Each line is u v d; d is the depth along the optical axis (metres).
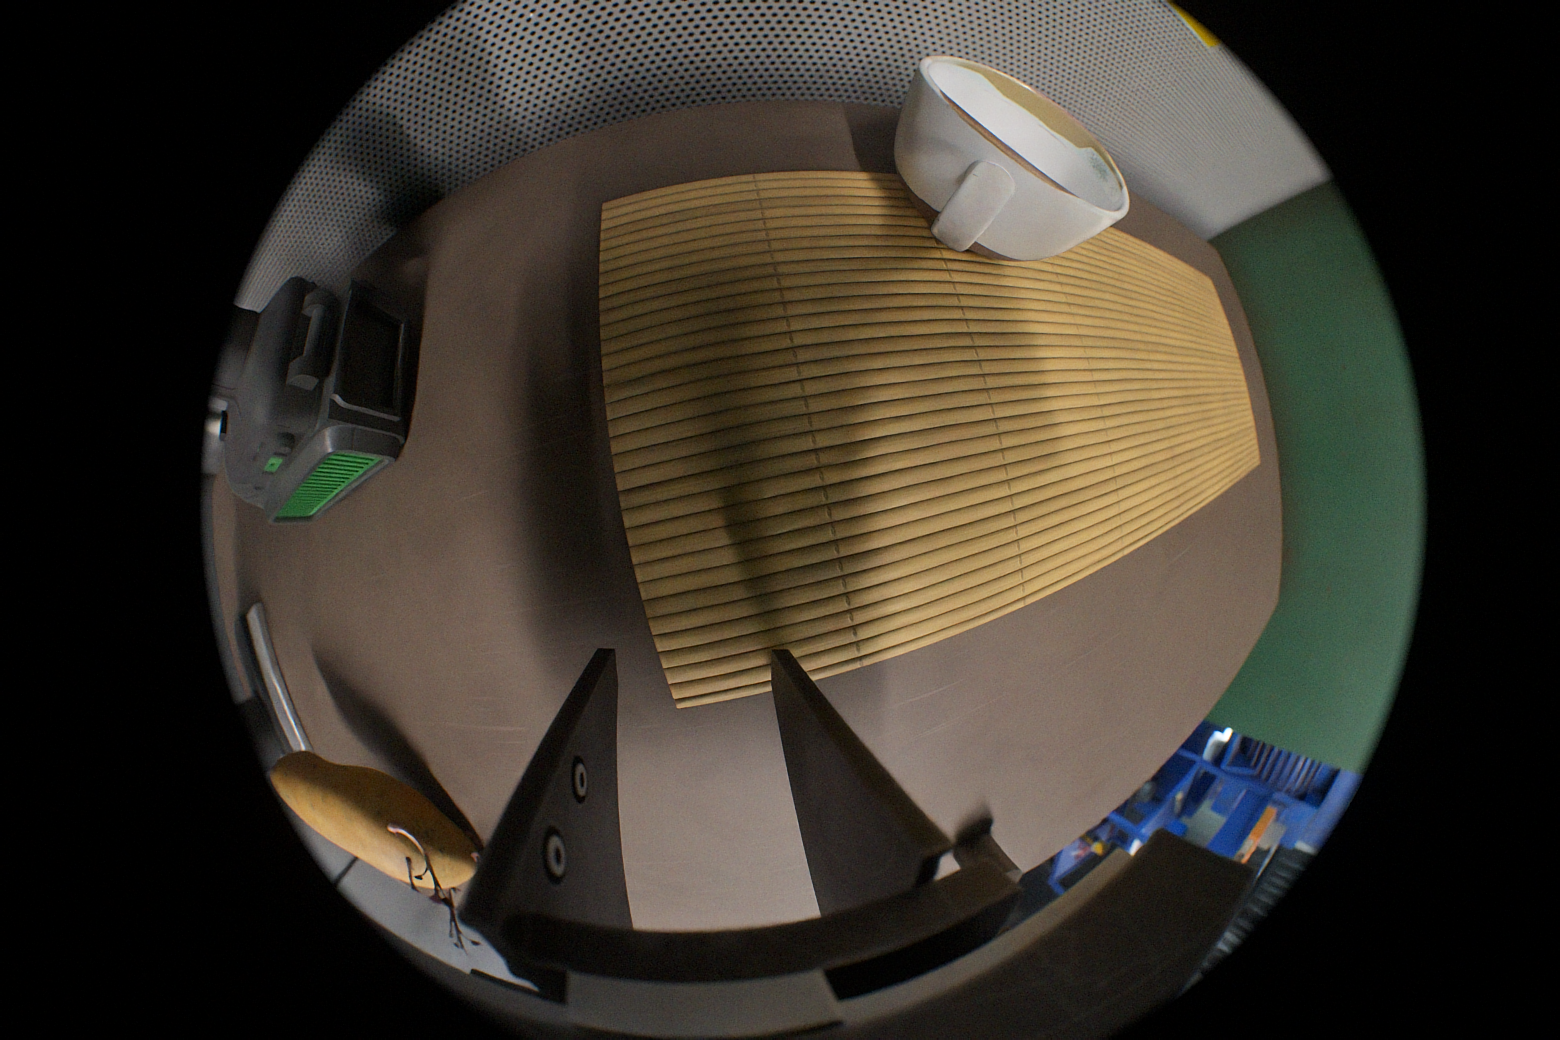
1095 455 0.121
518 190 0.088
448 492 0.086
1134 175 0.150
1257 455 0.166
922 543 0.107
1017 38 0.065
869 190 0.108
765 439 0.101
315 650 0.060
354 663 0.069
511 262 0.089
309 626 0.059
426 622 0.082
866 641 0.104
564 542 0.094
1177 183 0.137
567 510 0.094
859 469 0.105
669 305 0.096
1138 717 0.133
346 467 0.060
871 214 0.108
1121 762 0.132
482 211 0.085
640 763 0.095
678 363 0.097
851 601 0.103
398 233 0.073
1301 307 0.109
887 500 0.106
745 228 0.100
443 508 0.085
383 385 0.066
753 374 0.100
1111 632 0.126
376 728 0.069
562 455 0.094
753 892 0.098
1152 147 0.111
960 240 0.069
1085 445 0.120
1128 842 0.572
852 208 0.107
